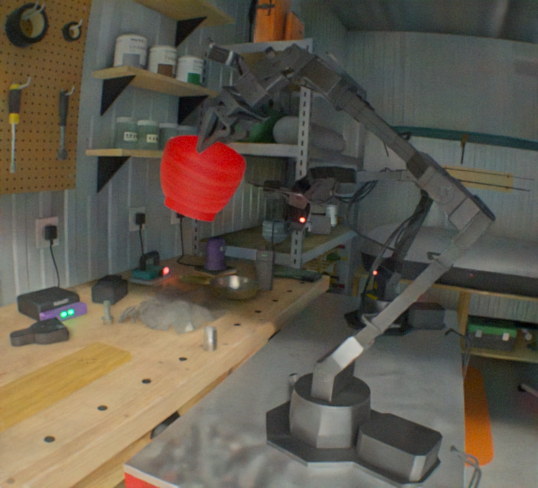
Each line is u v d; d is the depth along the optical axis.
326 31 3.285
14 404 0.570
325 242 2.085
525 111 3.365
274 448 0.631
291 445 0.628
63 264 1.244
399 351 1.031
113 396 0.681
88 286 1.293
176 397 0.746
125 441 0.615
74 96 1.153
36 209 1.120
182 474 0.550
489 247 2.892
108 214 1.410
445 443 0.639
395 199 3.993
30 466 0.462
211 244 1.543
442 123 3.705
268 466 0.585
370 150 4.022
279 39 1.792
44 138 1.081
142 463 0.562
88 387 0.698
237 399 0.778
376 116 0.568
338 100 0.597
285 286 1.455
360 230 4.171
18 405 0.570
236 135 0.707
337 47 3.624
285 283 1.493
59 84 1.090
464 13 2.940
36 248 1.138
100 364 0.754
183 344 0.930
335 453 0.609
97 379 0.731
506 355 2.886
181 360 0.850
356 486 0.542
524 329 3.356
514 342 3.139
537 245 2.940
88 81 1.220
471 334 3.042
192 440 0.636
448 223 3.828
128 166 1.469
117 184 1.423
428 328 1.183
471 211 0.487
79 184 1.267
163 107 1.596
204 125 0.660
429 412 0.742
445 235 3.083
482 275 2.875
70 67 1.113
